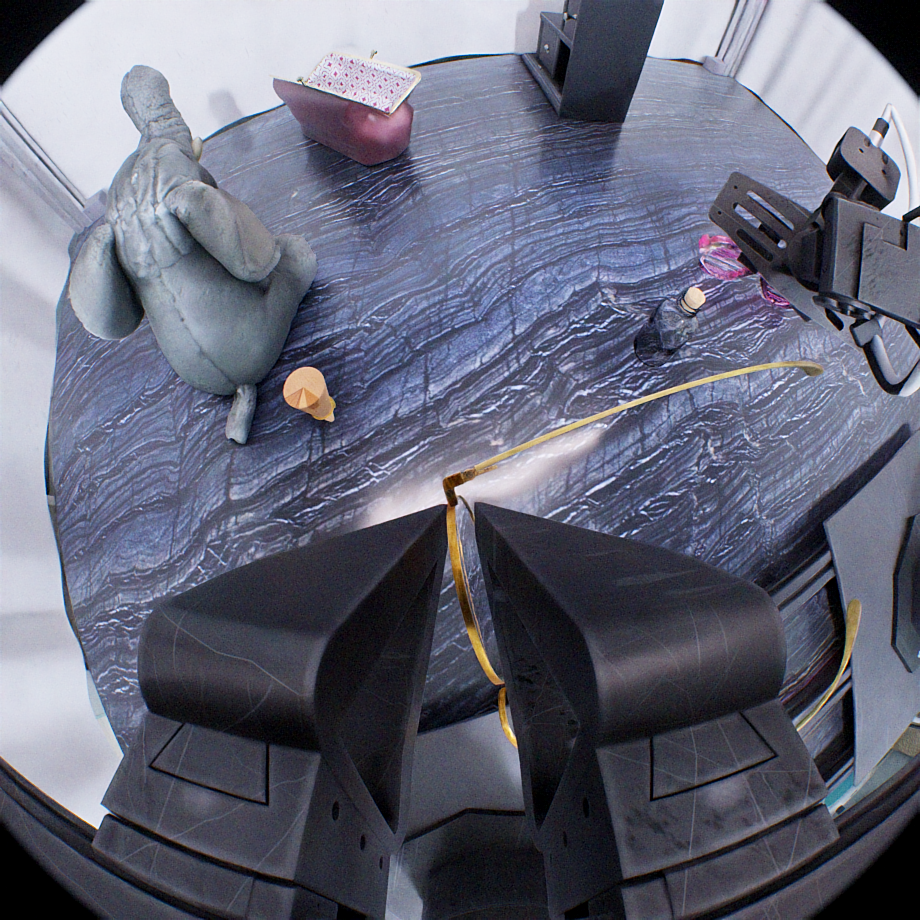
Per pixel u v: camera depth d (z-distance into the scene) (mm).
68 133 299
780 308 382
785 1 250
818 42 271
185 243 227
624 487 342
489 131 446
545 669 65
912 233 77
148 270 222
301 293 367
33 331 351
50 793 160
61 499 351
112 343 392
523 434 354
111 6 156
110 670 308
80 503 349
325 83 410
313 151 447
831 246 112
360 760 53
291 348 378
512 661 67
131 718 296
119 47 230
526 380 365
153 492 350
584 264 392
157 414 368
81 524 344
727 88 515
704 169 435
